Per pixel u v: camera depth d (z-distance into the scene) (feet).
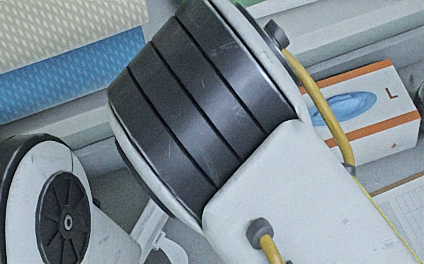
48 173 1.355
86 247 1.436
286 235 1.150
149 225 3.511
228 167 1.164
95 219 1.552
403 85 4.061
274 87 1.142
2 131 2.504
